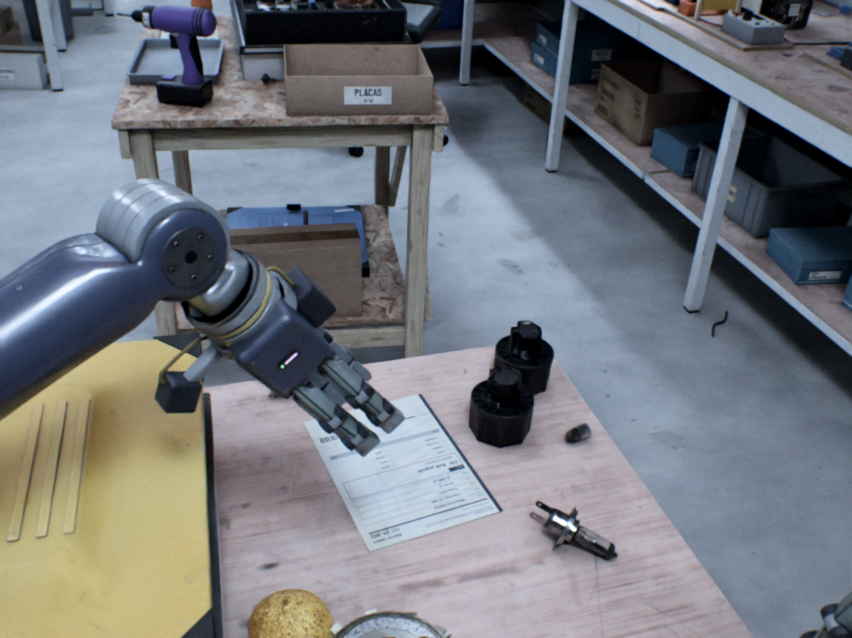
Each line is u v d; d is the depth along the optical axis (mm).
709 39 2626
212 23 1844
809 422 2400
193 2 2439
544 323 2748
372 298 2370
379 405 717
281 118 1894
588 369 2557
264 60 2069
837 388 2534
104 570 639
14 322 511
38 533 644
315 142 1986
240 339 623
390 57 2094
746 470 2229
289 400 1071
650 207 3470
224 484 948
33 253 2964
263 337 619
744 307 2880
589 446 1026
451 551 885
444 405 1077
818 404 2468
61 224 3140
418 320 2259
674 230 3315
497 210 3388
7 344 508
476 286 2914
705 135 3225
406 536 897
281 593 793
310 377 756
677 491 2155
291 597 786
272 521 907
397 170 2647
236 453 989
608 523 926
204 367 646
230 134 1945
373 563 868
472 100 4395
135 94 1973
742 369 2591
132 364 851
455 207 3393
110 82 4378
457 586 849
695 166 3164
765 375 2571
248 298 608
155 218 544
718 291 2957
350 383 687
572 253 3131
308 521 910
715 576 1939
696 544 2014
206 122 1871
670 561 887
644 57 4198
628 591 853
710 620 829
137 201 559
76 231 3103
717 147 3034
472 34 4644
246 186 3465
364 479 963
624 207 3460
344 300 2264
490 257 3080
